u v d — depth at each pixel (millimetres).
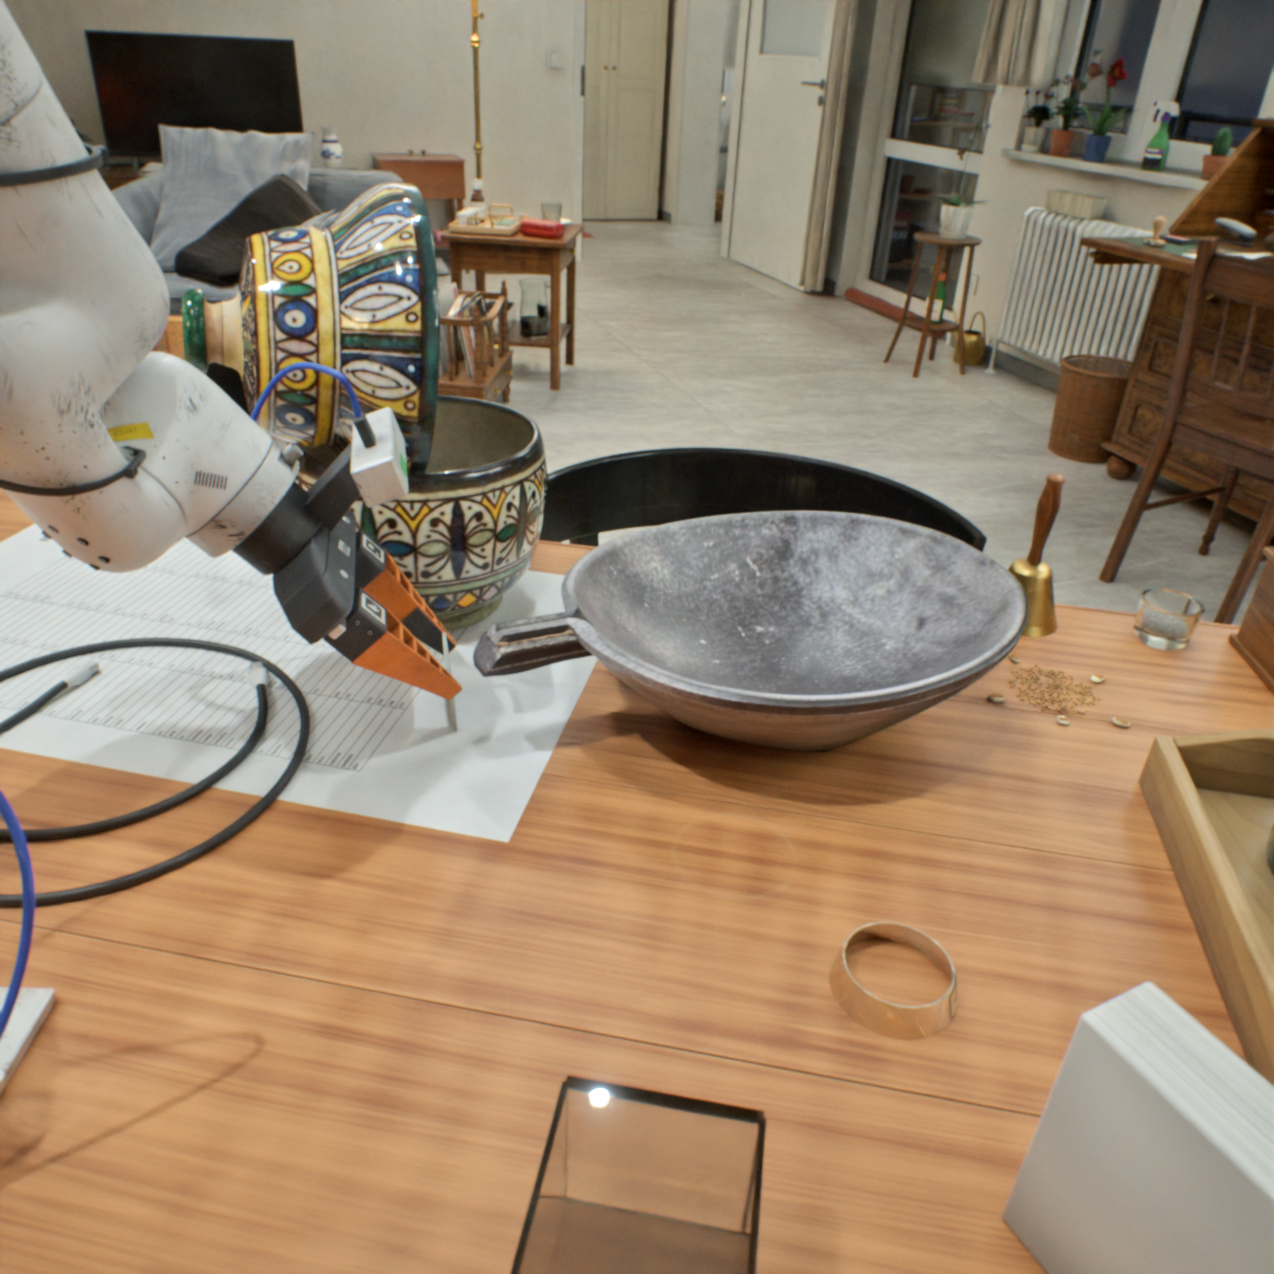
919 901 574
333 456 842
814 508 1186
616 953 531
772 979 520
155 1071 458
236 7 5147
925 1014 489
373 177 3794
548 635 633
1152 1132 336
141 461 518
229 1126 437
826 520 818
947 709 746
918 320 4409
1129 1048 344
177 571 877
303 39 5308
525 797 636
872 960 535
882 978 524
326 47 5359
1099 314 3893
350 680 742
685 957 530
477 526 732
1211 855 559
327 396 675
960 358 4391
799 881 583
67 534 522
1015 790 666
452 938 534
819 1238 407
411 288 641
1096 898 582
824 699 585
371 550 678
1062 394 3475
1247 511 2898
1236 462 2370
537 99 5821
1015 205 4334
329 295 656
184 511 554
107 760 649
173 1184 414
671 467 1182
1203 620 2525
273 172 3591
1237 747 642
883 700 592
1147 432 3221
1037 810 649
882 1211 418
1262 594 817
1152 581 2706
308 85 5416
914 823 633
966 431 3743
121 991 495
